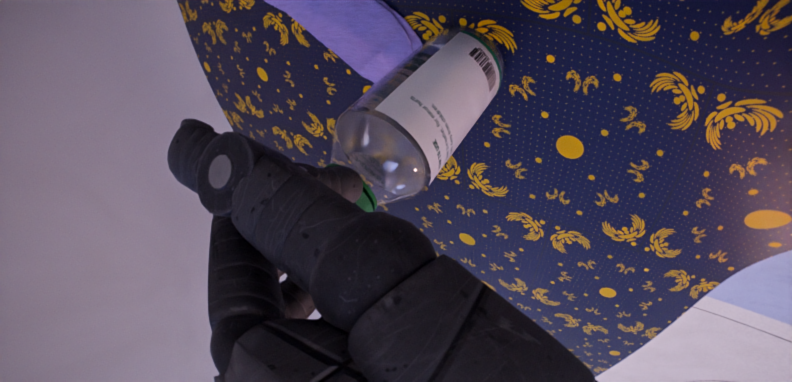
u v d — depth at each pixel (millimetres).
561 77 202
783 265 893
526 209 312
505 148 273
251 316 53
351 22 254
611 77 180
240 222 57
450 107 172
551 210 294
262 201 56
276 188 57
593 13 158
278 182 57
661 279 267
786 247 165
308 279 52
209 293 55
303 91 369
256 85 418
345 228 52
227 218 76
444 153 173
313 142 442
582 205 269
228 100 505
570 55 187
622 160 216
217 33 378
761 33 109
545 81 211
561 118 224
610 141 212
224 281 57
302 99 382
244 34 348
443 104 169
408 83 167
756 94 122
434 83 171
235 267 61
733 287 1077
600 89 191
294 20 291
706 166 169
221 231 70
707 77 133
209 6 342
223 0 319
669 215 218
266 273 65
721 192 170
